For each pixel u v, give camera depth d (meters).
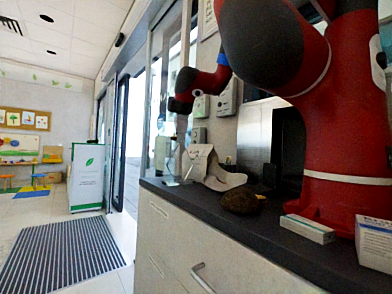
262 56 0.265
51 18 2.624
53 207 2.755
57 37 3.109
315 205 0.327
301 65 0.291
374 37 0.311
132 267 1.491
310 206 0.332
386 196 0.280
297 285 0.217
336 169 0.305
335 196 0.302
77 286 1.267
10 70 4.053
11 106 4.077
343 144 0.303
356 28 0.316
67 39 3.155
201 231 0.367
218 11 0.315
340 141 0.306
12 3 2.381
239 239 0.289
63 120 4.662
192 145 0.727
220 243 0.323
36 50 3.594
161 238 0.507
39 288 1.228
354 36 0.317
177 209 0.446
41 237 1.877
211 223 0.344
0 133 3.966
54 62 4.100
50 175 4.257
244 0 0.270
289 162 0.736
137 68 2.502
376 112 0.299
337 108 0.322
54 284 1.269
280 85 0.322
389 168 0.282
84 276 1.359
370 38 0.310
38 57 3.892
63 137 4.668
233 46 0.288
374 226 0.213
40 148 4.395
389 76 0.382
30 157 4.287
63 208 2.734
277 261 0.238
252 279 0.267
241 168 0.686
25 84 4.212
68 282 1.295
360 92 0.308
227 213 0.346
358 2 0.317
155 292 0.521
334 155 0.309
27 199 3.067
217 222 0.331
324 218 0.310
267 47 0.258
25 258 1.532
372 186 0.282
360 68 0.310
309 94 0.366
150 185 0.588
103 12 2.463
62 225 2.169
